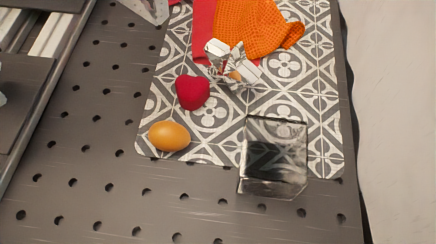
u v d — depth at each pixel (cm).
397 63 36.3
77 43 53.7
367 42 45.9
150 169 42.1
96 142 44.1
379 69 40.0
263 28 53.4
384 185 35.3
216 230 38.1
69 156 43.0
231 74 43.6
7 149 38.4
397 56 36.2
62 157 42.9
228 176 41.6
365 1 48.0
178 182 41.2
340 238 37.7
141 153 43.1
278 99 47.8
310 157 42.9
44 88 46.8
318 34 54.9
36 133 44.8
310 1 59.3
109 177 41.5
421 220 28.7
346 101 47.9
